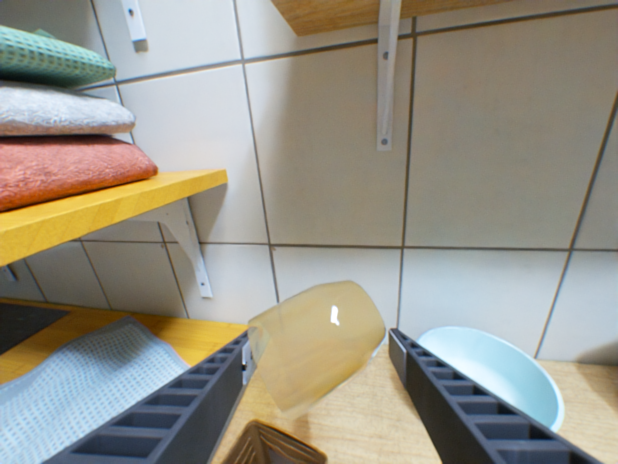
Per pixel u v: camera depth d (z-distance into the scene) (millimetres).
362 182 334
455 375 92
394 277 376
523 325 360
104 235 474
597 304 326
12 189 179
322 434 297
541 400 277
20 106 195
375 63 282
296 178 352
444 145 298
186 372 93
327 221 366
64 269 539
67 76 246
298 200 363
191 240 420
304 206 365
